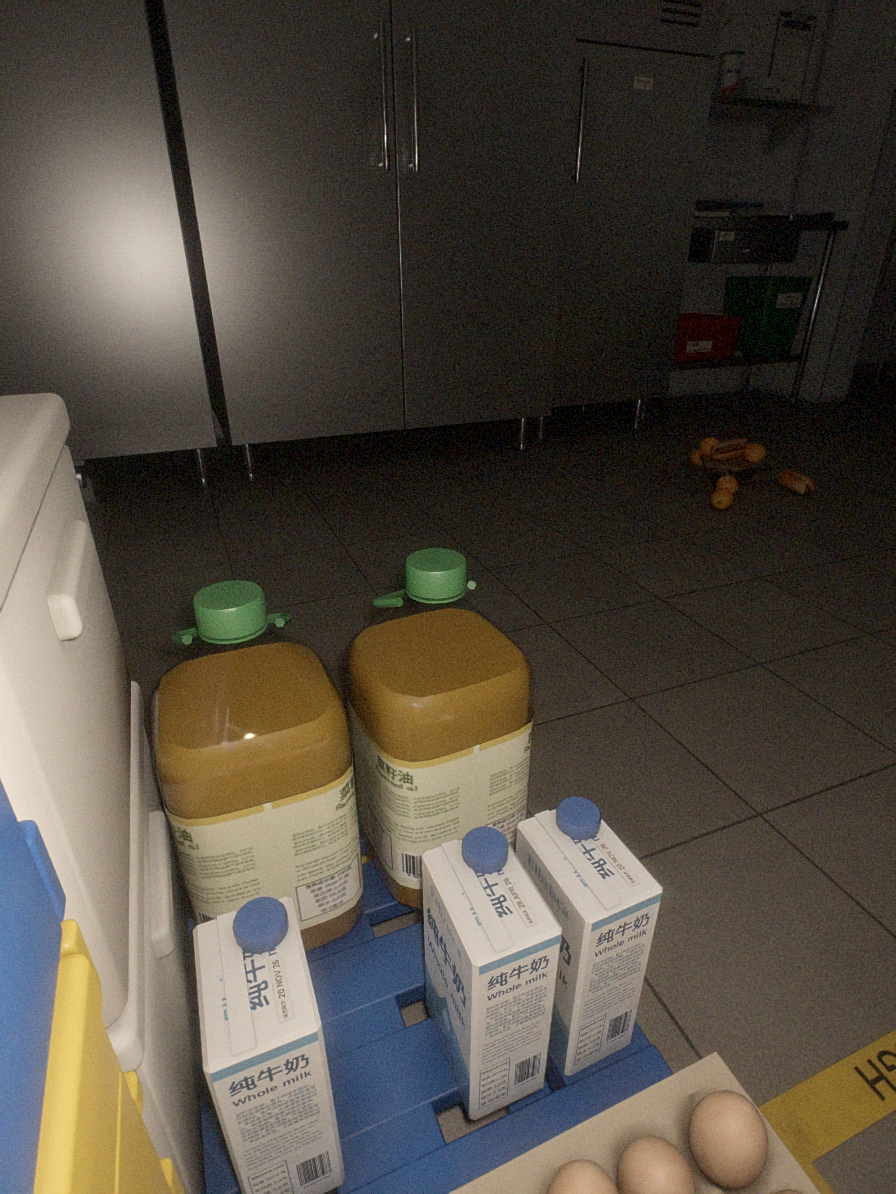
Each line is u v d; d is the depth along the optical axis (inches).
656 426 121.70
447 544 71.96
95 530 76.01
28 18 61.96
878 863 33.98
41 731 10.26
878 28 116.15
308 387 85.73
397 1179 17.93
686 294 136.97
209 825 19.62
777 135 127.59
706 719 44.60
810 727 43.81
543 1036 18.46
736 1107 15.24
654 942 30.10
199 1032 21.35
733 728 43.74
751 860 34.17
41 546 12.76
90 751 13.53
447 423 95.14
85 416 77.60
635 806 37.56
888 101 116.76
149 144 69.21
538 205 86.90
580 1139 15.58
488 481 92.15
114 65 65.59
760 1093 24.66
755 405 138.56
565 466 98.63
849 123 123.64
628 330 105.50
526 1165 15.14
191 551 70.47
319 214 77.83
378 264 82.60
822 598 60.31
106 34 64.43
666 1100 16.29
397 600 22.07
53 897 7.63
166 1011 16.79
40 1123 5.94
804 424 122.76
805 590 61.77
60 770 10.92
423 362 90.03
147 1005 14.63
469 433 117.33
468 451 106.44
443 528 76.21
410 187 80.26
